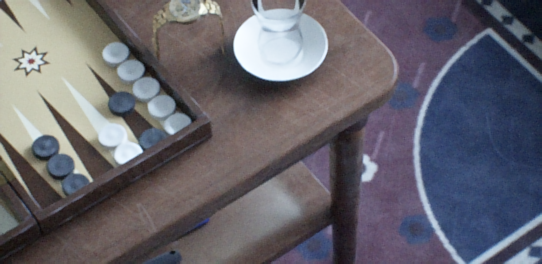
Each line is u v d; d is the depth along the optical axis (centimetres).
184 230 170.2
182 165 163.1
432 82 226.1
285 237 192.5
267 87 169.4
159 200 160.4
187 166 163.0
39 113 167.5
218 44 173.6
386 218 211.3
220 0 177.8
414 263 206.6
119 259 156.9
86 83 169.9
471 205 212.1
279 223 193.8
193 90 169.5
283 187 197.3
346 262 202.7
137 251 158.0
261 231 193.2
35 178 162.0
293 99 168.2
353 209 191.8
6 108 168.1
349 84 169.2
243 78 170.3
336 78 169.8
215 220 194.5
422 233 209.5
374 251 208.0
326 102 167.8
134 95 167.9
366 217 211.5
